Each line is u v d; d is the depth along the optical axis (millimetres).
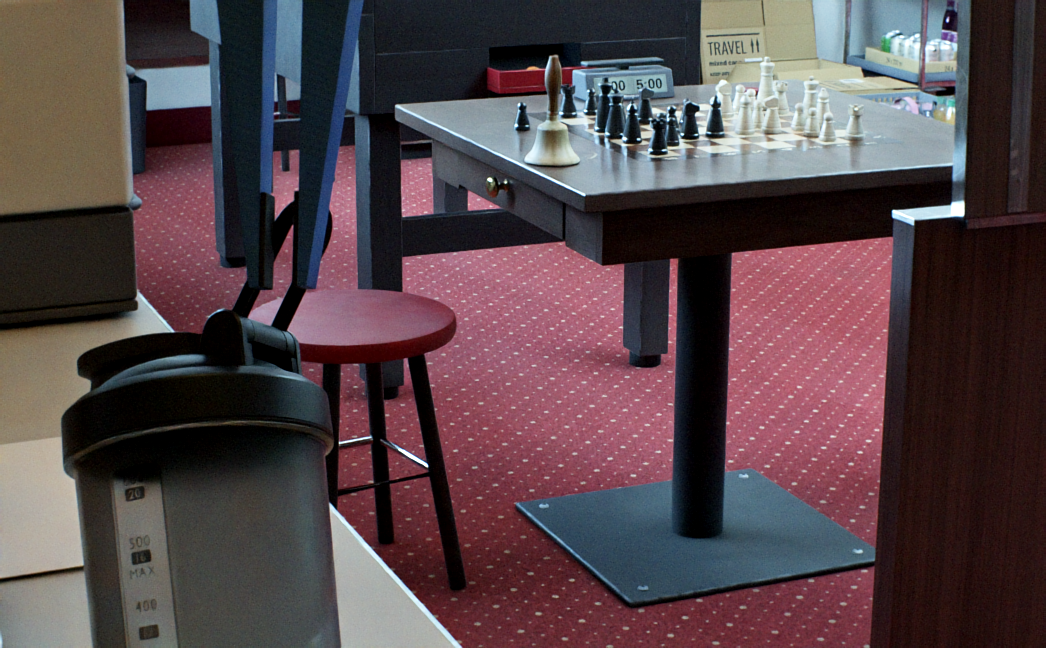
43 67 1440
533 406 4176
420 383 3170
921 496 2582
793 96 3598
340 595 1017
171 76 6884
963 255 2511
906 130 3280
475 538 3474
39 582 1030
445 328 3120
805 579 3302
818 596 3235
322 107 667
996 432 2604
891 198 3048
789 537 3448
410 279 5176
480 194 3292
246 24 676
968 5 2400
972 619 2670
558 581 3294
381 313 3184
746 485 3694
